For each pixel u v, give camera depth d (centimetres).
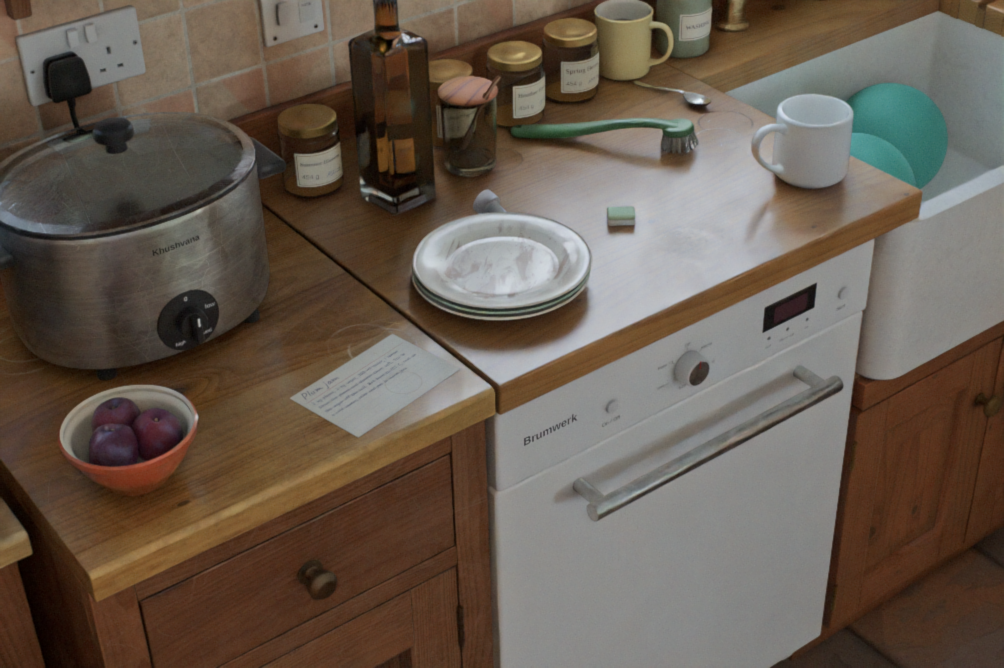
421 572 172.5
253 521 150.5
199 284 164.5
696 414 190.1
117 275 158.9
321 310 176.0
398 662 178.5
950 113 256.0
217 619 156.4
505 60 206.6
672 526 198.0
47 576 157.3
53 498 150.2
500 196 196.3
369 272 182.3
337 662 170.7
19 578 155.6
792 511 214.2
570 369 169.0
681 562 203.1
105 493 150.6
